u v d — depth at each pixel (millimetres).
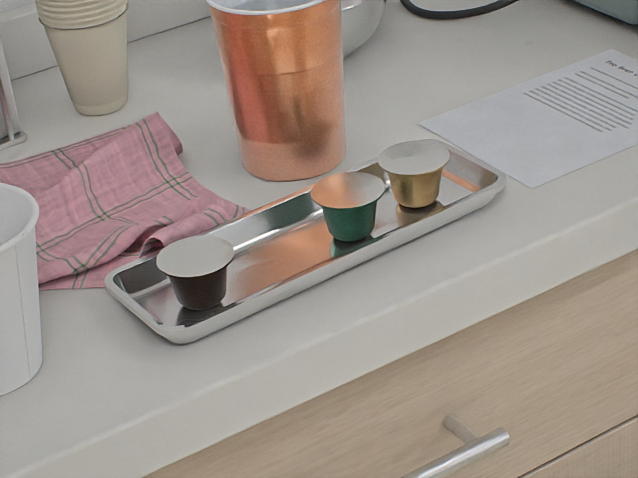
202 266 842
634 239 940
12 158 1059
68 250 931
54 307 883
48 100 1139
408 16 1212
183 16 1238
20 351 804
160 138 1001
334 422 888
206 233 905
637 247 945
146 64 1180
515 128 1022
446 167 973
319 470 896
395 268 884
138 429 784
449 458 901
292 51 936
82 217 965
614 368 1011
